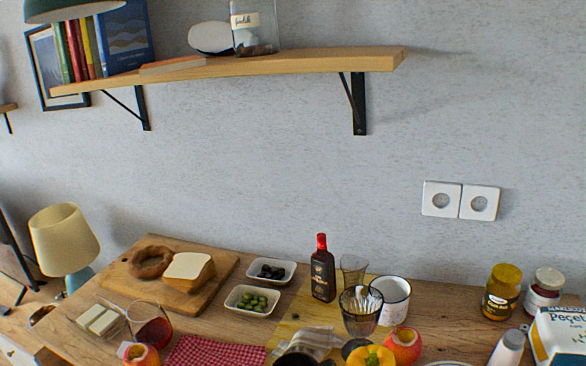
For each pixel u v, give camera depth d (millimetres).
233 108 844
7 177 1533
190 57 638
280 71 526
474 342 634
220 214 1005
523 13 526
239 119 850
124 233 1245
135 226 1197
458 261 783
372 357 522
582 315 541
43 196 1422
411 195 764
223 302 837
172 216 1091
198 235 1080
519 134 618
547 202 643
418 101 675
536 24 524
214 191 977
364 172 785
